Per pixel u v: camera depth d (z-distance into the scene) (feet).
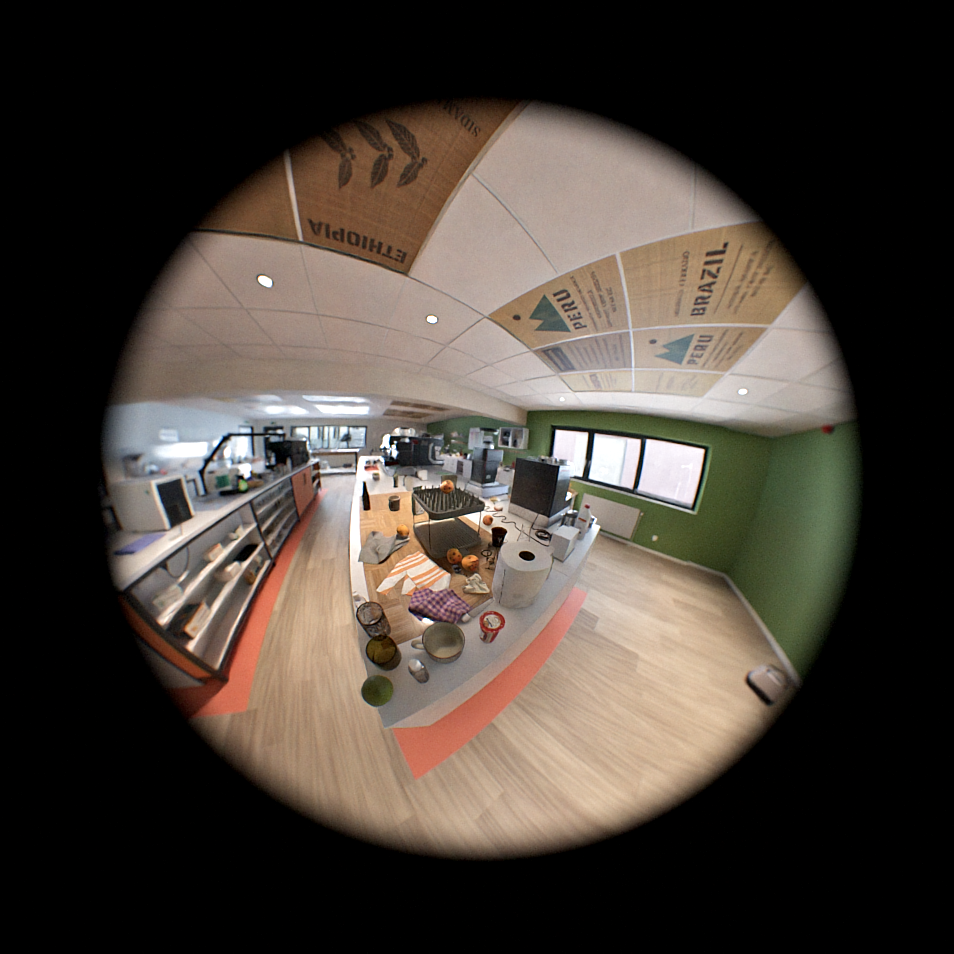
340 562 4.358
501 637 1.123
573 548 2.754
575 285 1.423
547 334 3.172
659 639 1.705
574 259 0.926
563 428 11.034
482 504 2.653
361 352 3.969
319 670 1.021
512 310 2.517
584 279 1.232
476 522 3.730
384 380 5.825
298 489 5.802
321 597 2.700
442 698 0.552
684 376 2.128
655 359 2.290
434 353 4.811
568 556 2.507
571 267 1.083
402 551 2.301
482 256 1.178
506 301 2.228
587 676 1.594
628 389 4.535
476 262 1.301
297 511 5.403
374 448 24.329
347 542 5.602
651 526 6.159
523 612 1.439
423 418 23.010
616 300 1.366
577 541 3.031
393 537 2.511
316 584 3.011
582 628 2.950
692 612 1.840
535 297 1.990
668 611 2.382
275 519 3.661
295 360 2.929
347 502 9.512
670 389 3.062
